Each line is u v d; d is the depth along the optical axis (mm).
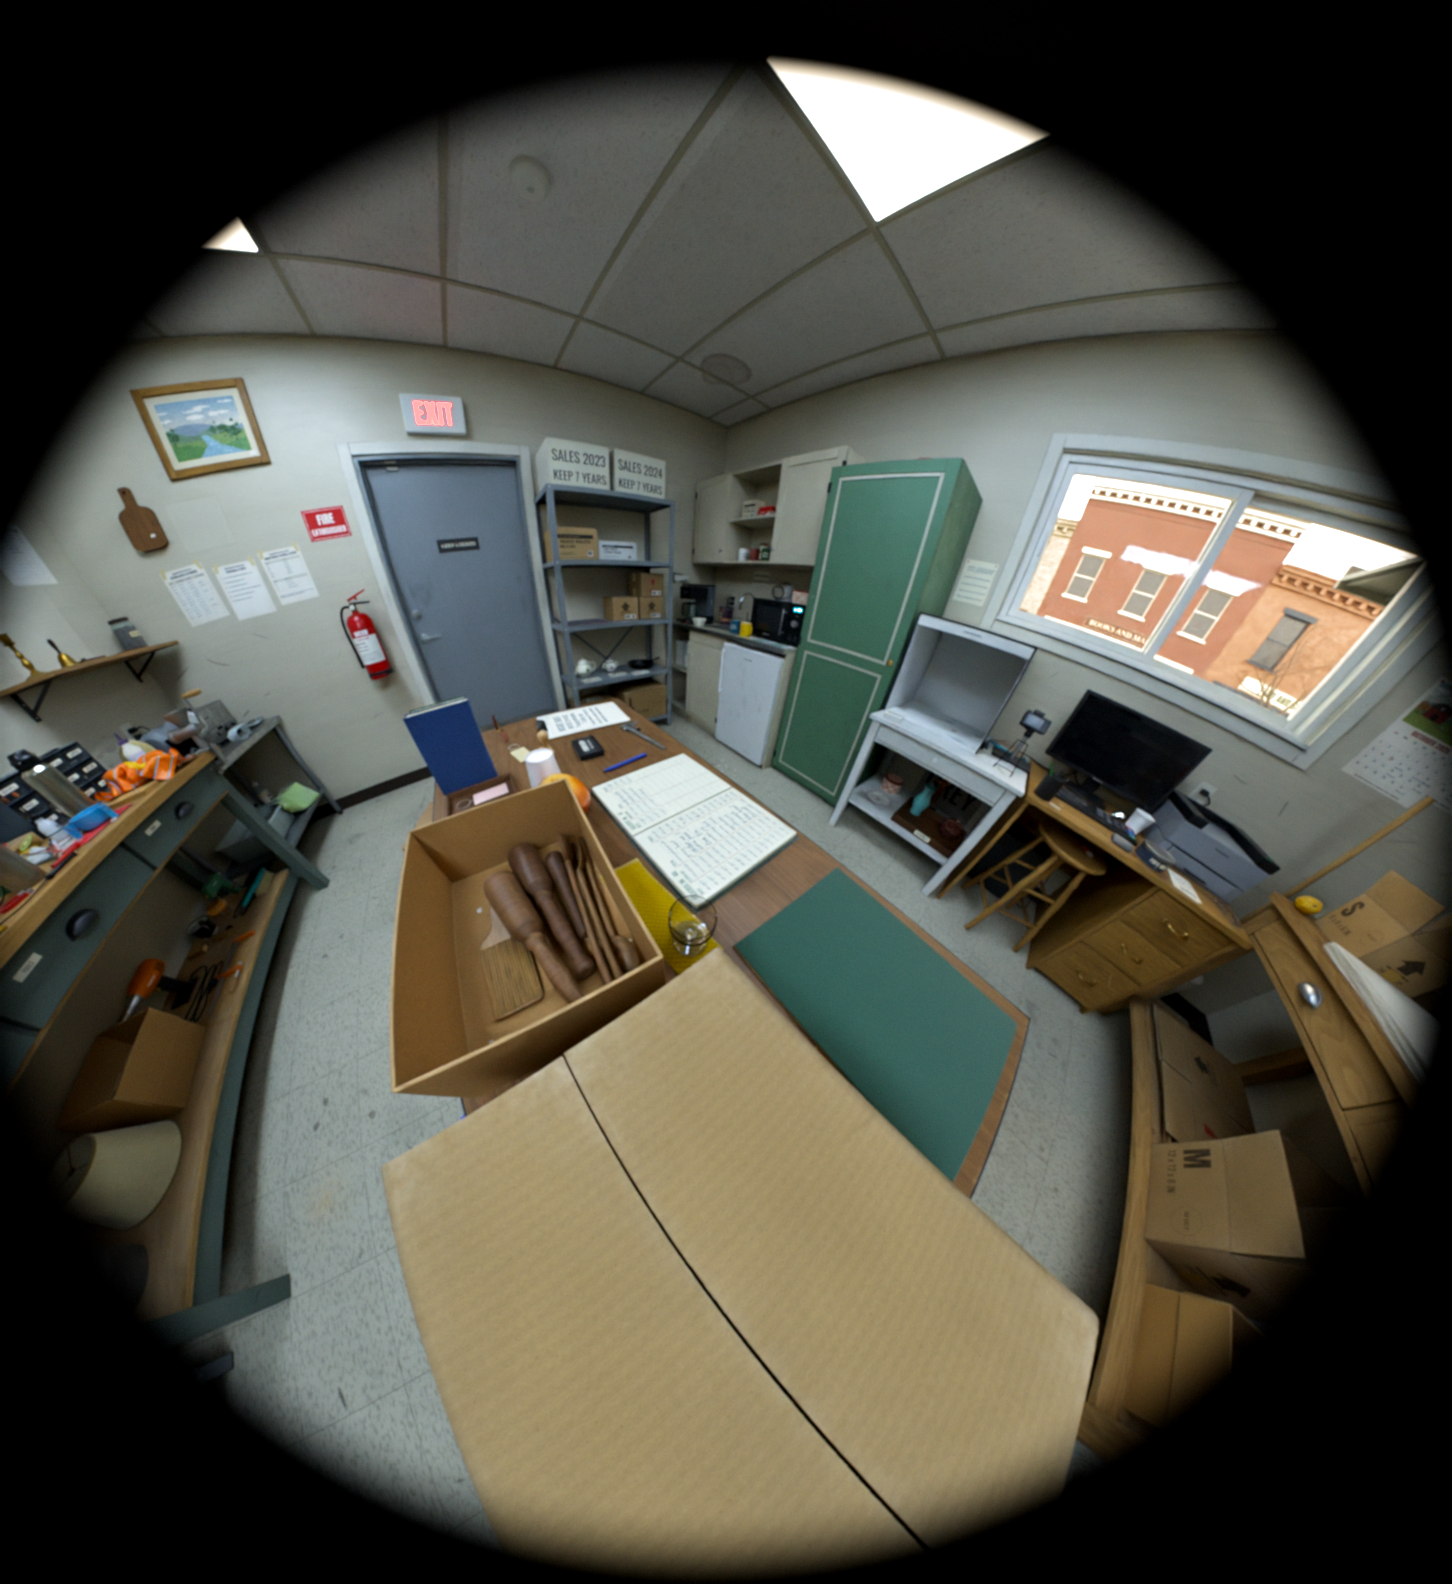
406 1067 174
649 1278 82
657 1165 121
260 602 781
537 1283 73
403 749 1717
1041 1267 66
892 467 851
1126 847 688
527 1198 102
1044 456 647
